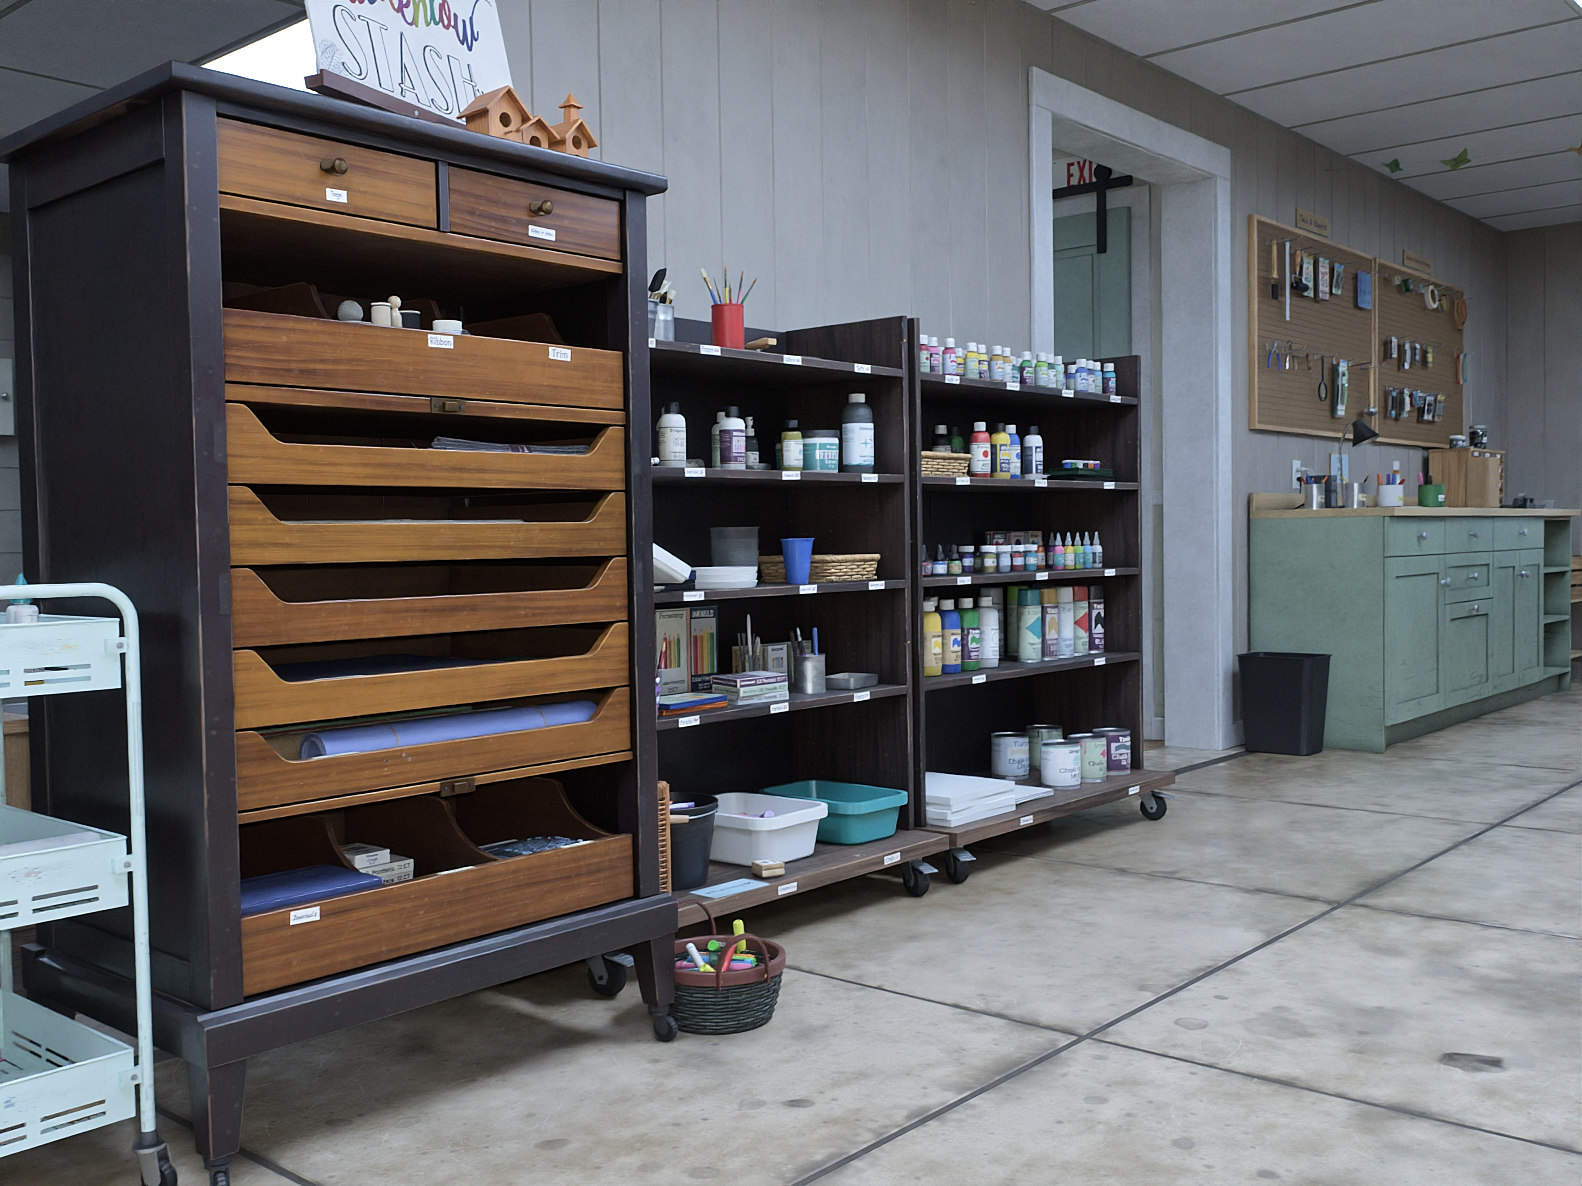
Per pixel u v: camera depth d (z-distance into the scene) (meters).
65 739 2.136
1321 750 5.519
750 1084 2.259
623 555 2.417
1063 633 4.187
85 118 1.949
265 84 1.882
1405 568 5.573
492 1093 2.239
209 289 1.856
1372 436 6.124
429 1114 2.161
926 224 4.190
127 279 1.956
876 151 4.014
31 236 2.137
